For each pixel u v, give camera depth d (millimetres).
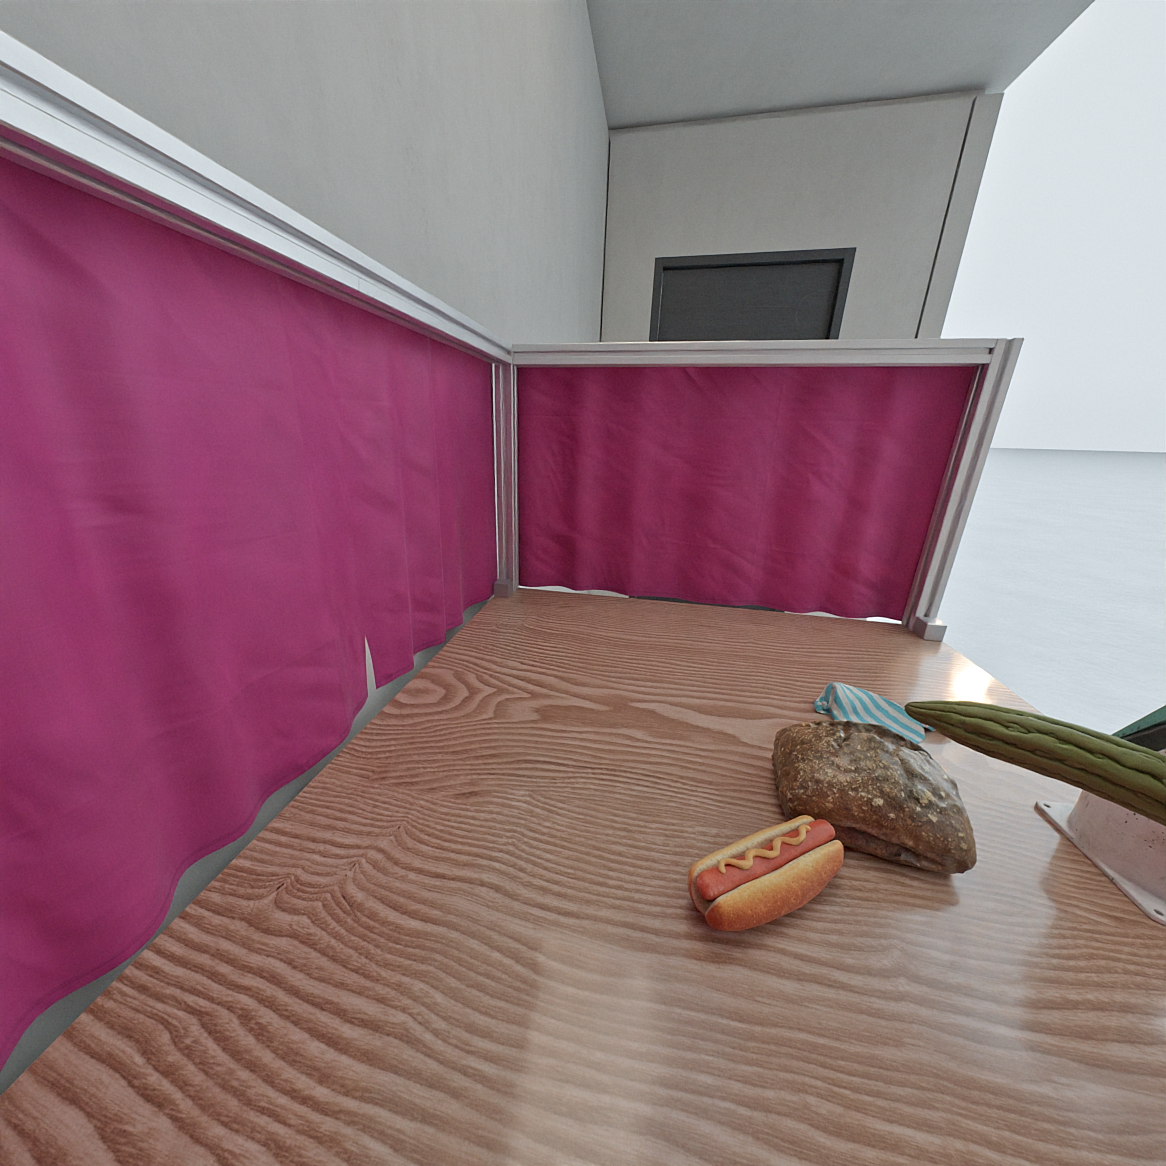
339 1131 249
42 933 288
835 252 2191
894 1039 293
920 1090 270
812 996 314
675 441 961
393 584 661
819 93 2003
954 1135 253
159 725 357
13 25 254
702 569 1016
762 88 1982
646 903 373
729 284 2357
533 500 1047
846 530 935
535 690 674
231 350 381
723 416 912
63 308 275
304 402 460
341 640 553
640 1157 242
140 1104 257
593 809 465
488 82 856
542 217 1270
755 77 1922
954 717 280
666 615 963
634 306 2446
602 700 653
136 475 316
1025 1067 281
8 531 250
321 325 479
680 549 1030
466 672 719
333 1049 281
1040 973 331
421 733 573
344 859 405
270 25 408
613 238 2372
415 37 621
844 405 867
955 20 1638
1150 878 383
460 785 492
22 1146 241
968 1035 295
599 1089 267
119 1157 238
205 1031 288
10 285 255
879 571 944
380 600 643
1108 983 326
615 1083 270
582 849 420
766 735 586
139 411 311
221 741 395
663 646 823
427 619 780
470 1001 307
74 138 225
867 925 361
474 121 814
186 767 378
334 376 512
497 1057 280
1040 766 253
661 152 2219
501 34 895
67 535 288
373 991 311
